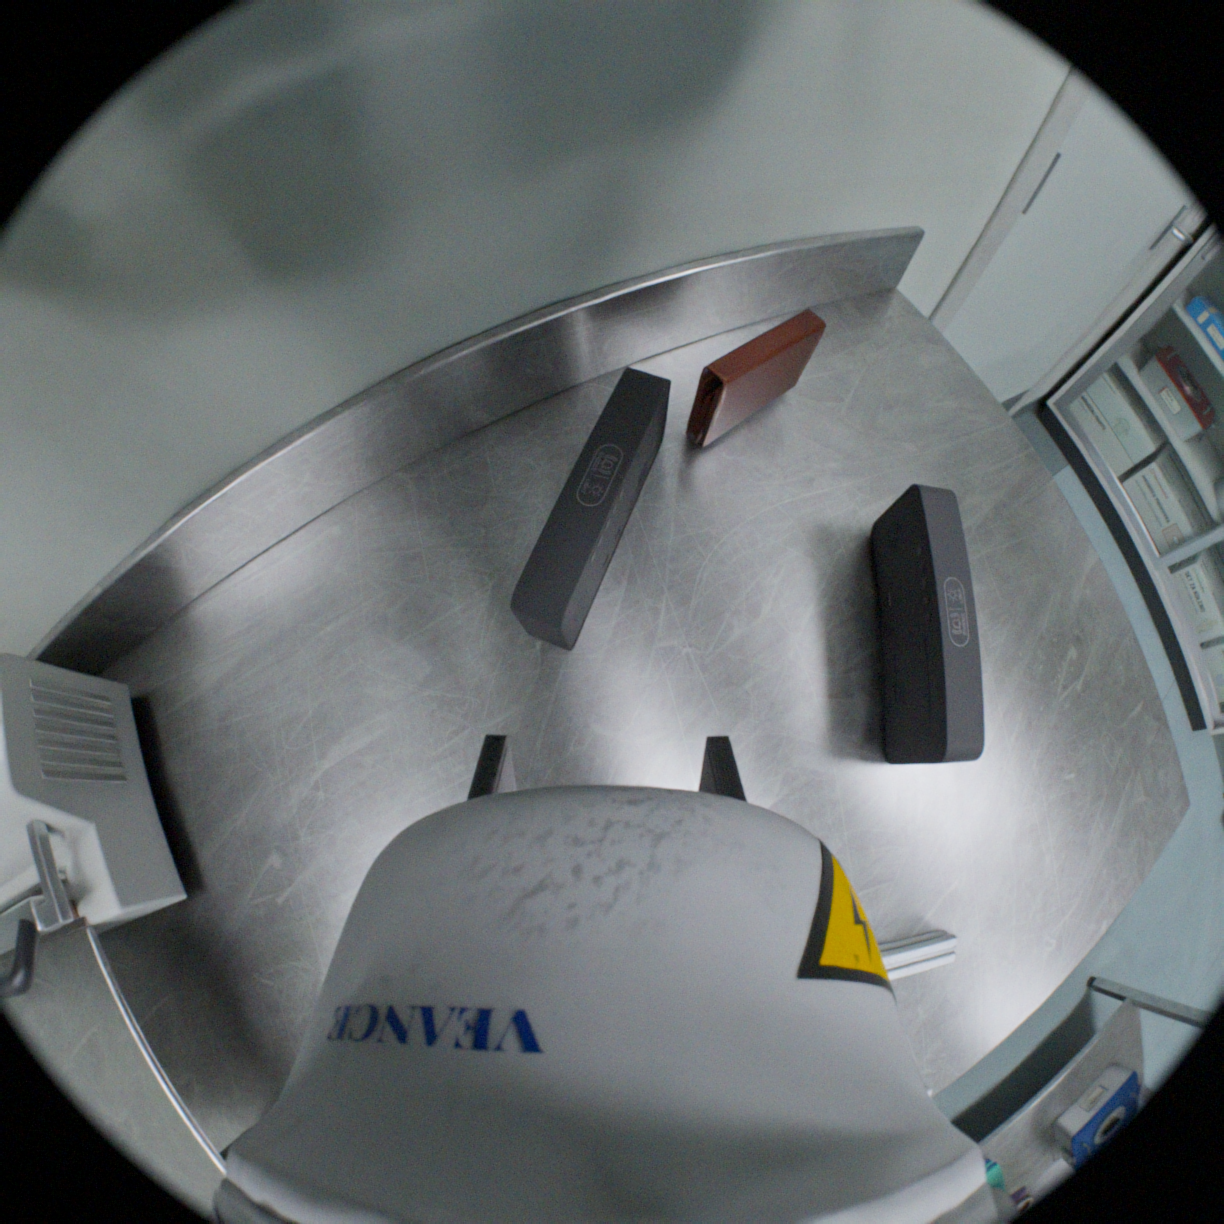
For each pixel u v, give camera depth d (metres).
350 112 0.126
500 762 0.087
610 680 0.315
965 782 0.293
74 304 0.115
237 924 0.270
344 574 0.335
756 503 0.345
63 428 0.158
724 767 0.085
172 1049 0.230
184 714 0.310
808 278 0.355
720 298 0.343
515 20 0.114
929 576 0.259
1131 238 0.459
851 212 0.307
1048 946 0.253
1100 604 0.323
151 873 0.239
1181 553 1.009
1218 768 1.059
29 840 0.164
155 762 0.299
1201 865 0.962
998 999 0.246
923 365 0.383
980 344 0.683
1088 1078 0.641
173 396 0.198
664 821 0.056
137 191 0.097
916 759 0.258
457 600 0.329
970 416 0.369
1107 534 1.317
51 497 0.180
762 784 0.298
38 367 0.121
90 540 0.227
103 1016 0.165
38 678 0.203
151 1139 0.135
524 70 0.141
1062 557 0.335
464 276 0.247
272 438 0.273
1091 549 0.337
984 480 0.352
